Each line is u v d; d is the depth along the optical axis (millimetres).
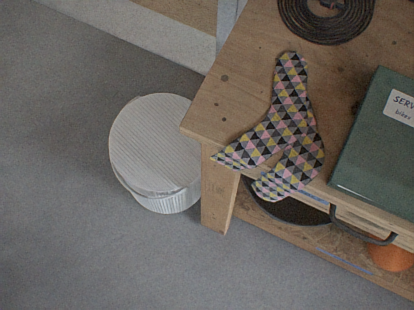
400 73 1072
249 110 1049
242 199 1652
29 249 1870
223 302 1806
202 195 1537
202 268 1843
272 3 1127
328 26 1108
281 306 1800
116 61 2103
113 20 2157
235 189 1404
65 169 1962
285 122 1035
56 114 2033
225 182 1327
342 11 1114
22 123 2023
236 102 1055
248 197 1654
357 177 975
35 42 2134
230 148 1022
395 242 1143
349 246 1603
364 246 1602
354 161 984
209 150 1177
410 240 1090
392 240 1068
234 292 1816
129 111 1670
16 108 2043
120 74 2085
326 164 1012
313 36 1101
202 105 1054
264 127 1035
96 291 1822
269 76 1072
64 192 1935
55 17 2170
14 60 2109
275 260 1850
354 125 1005
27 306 1808
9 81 2080
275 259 1851
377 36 1099
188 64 2091
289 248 1862
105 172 1957
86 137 2002
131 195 1929
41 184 1945
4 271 1846
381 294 1810
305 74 1070
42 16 2172
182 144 1634
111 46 2125
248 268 1842
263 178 1066
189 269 1842
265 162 1015
